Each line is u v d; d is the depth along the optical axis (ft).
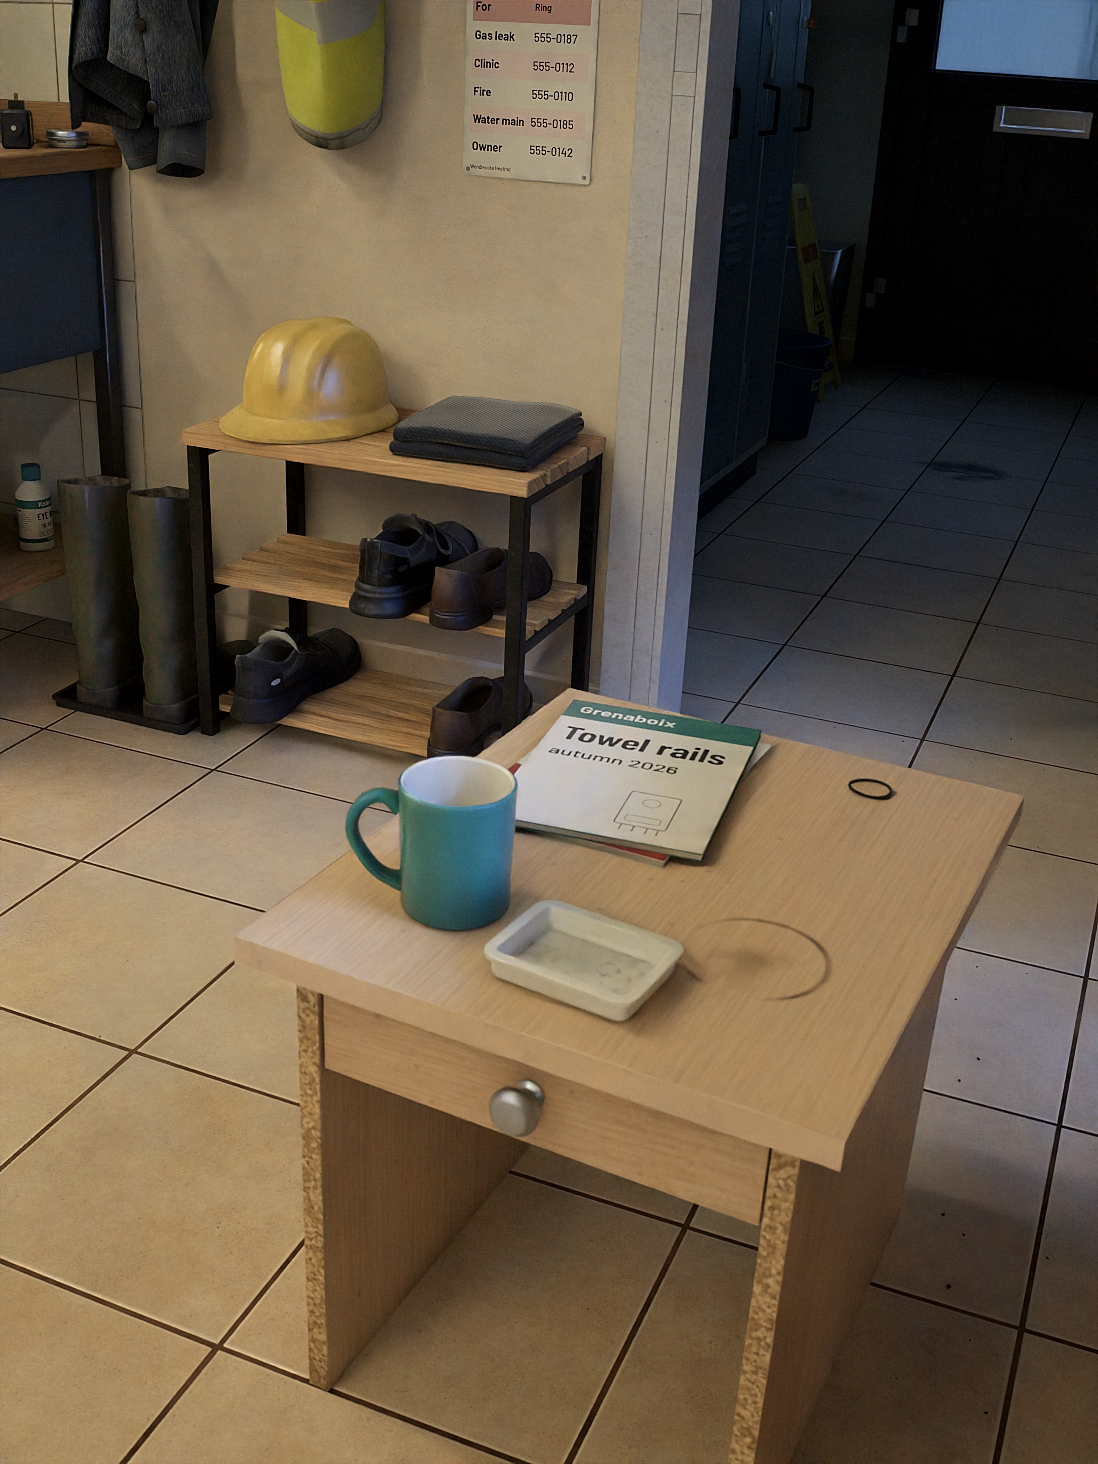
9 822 6.657
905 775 4.258
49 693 7.940
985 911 6.339
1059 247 16.203
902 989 3.283
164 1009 5.453
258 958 3.351
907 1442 3.873
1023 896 6.467
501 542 7.616
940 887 3.694
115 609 7.605
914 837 3.924
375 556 6.755
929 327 16.982
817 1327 3.693
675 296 6.787
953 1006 5.695
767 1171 3.059
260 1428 3.827
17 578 7.664
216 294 7.719
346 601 7.046
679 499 7.235
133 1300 4.196
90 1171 4.665
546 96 6.703
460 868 3.335
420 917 3.415
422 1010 3.182
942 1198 4.727
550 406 7.026
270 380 6.821
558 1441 3.838
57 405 8.329
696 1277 4.381
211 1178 4.665
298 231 7.416
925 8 15.798
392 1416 3.888
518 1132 3.175
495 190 6.964
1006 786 7.441
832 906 3.590
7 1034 5.274
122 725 7.620
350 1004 3.412
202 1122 4.903
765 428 12.363
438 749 6.970
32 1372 3.950
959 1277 4.418
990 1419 3.949
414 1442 3.813
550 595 7.229
